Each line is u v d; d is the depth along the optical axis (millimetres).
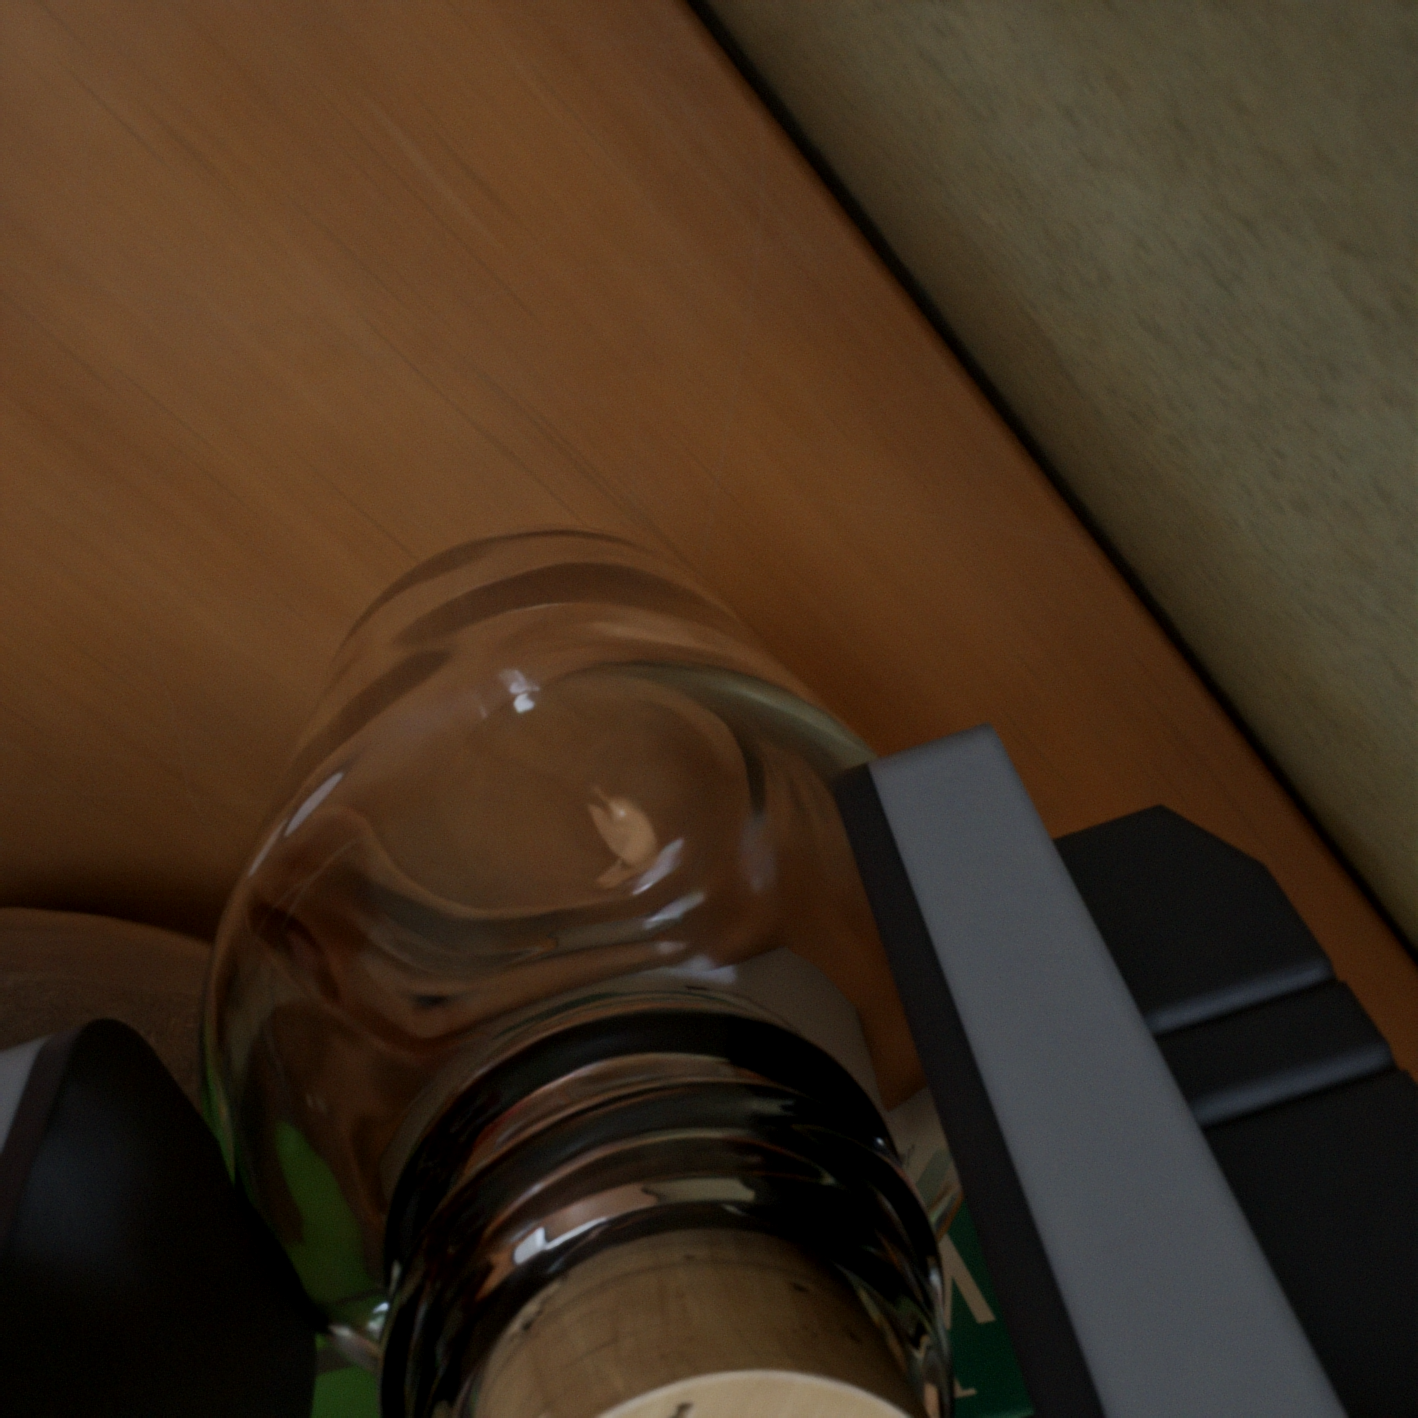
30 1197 57
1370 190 106
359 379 249
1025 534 299
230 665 264
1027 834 56
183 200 229
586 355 258
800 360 269
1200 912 56
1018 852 55
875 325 270
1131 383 200
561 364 257
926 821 58
